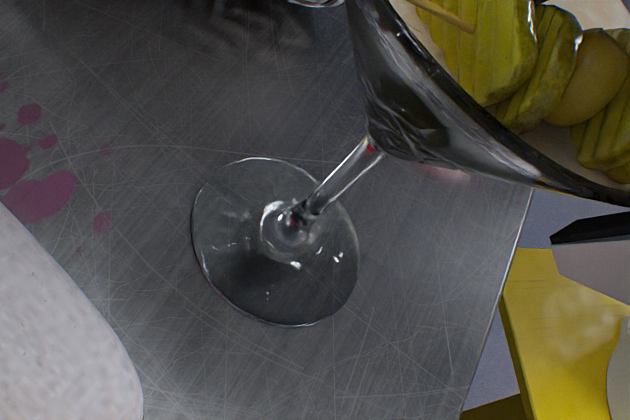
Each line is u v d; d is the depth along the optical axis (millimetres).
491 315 302
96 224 232
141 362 218
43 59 251
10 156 227
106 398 167
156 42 281
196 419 218
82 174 238
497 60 115
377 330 268
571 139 137
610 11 179
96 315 176
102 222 233
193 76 283
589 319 607
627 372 569
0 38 246
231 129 279
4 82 239
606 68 118
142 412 182
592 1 176
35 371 156
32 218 221
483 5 115
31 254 169
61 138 240
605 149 128
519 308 569
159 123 264
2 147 227
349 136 310
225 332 237
